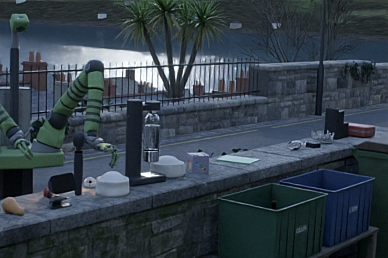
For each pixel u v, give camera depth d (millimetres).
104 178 3795
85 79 4152
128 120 4024
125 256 3795
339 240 4640
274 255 4050
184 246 4170
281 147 5401
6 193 4481
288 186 4589
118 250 3748
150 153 4120
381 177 5218
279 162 4845
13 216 3341
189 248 4201
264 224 4061
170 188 4014
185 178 4269
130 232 3802
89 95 4075
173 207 4044
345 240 4707
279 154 5145
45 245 3358
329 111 5838
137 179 4037
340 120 5850
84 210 3513
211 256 4363
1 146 4412
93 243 3599
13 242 3195
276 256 4064
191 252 4220
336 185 5094
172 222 4050
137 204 3790
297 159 4992
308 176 5003
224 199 4205
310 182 5033
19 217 3331
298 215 4190
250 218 4113
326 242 4567
